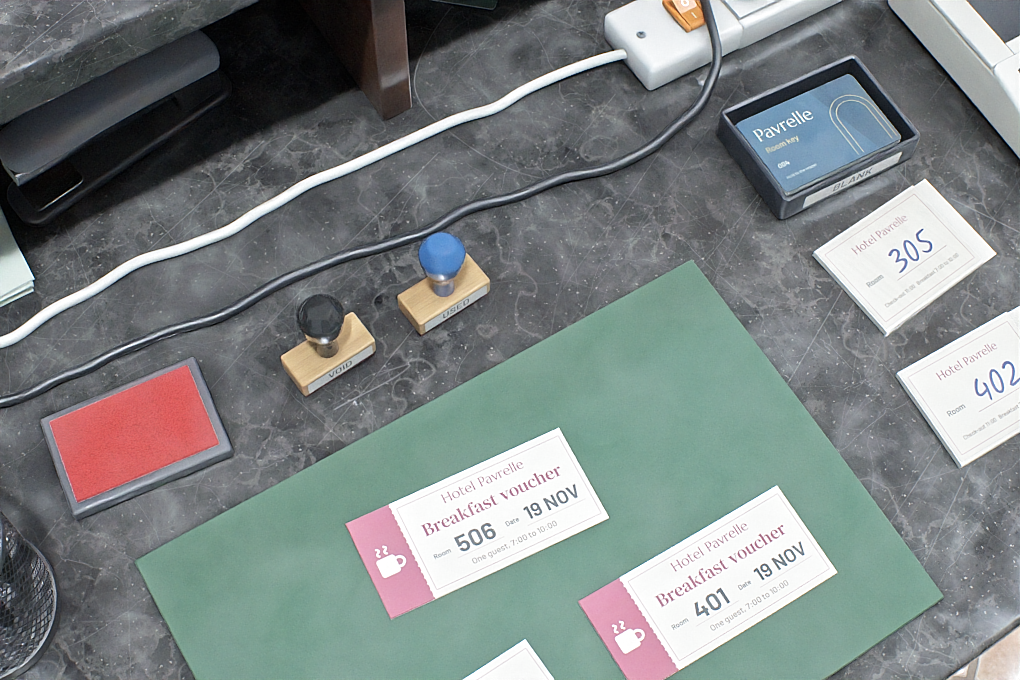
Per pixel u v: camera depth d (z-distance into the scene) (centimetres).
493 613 67.8
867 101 80.7
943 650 66.9
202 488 71.2
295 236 78.2
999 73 78.1
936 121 81.9
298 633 67.4
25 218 78.1
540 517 70.0
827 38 84.9
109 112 75.9
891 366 74.3
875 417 72.9
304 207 79.1
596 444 72.0
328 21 82.0
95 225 78.7
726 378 73.7
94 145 80.3
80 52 60.0
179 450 71.0
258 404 73.4
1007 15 80.1
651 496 70.6
